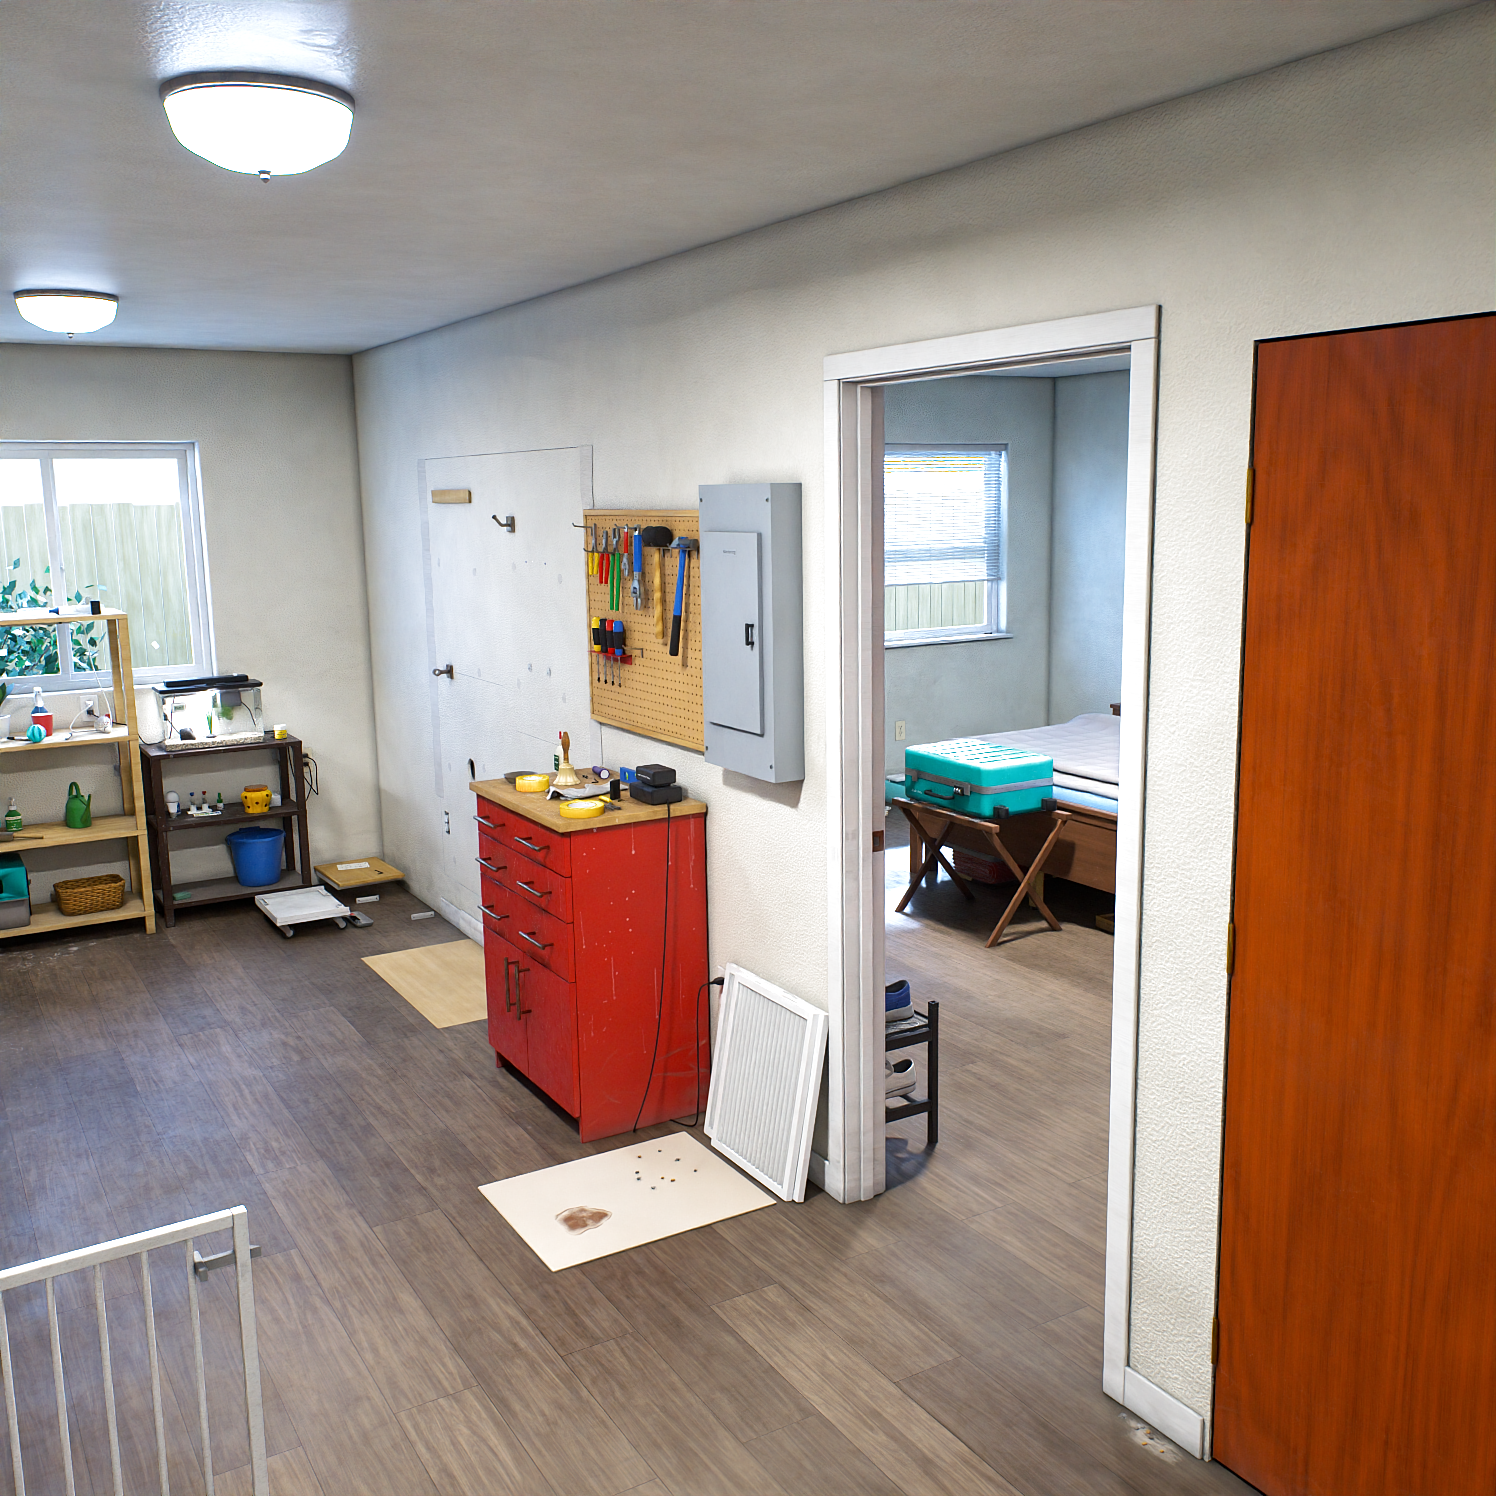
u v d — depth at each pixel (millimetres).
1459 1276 2239
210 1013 5199
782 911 3859
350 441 6694
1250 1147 2567
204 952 5899
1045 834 6098
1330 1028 2395
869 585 3485
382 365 6276
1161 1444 2785
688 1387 2983
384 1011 5186
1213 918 2580
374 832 7011
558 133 2625
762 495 3559
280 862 6575
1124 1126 2811
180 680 6241
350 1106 4384
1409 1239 2308
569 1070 4079
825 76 2292
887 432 8214
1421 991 2243
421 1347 3140
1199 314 2469
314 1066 4697
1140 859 2708
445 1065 4685
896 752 8566
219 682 6321
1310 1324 2495
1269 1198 2543
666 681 4251
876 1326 3188
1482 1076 2170
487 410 5290
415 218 3406
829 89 2366
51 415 6056
